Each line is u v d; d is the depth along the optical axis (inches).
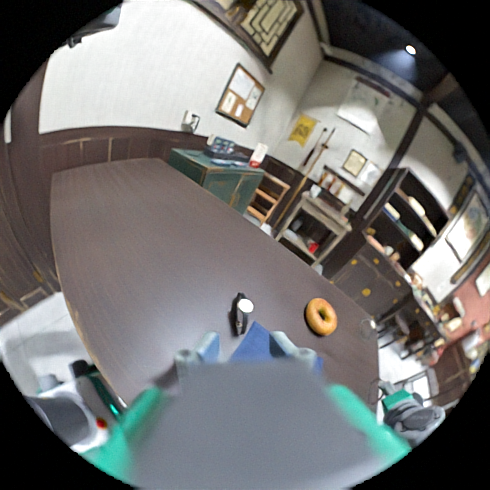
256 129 52.08
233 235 18.90
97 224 11.06
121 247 10.91
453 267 35.18
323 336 12.33
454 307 34.46
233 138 46.66
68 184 12.10
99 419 5.10
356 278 55.39
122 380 4.65
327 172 66.77
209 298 11.40
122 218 13.17
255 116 45.77
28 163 6.57
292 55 29.27
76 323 5.21
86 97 9.21
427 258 46.83
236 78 27.32
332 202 71.05
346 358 10.85
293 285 16.41
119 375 4.77
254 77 30.11
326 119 55.48
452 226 32.68
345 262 58.34
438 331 29.89
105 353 5.20
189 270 12.56
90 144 15.54
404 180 44.87
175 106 23.96
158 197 18.50
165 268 11.64
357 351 11.85
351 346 12.22
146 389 4.96
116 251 10.40
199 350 3.49
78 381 7.22
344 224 55.23
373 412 5.78
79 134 12.56
